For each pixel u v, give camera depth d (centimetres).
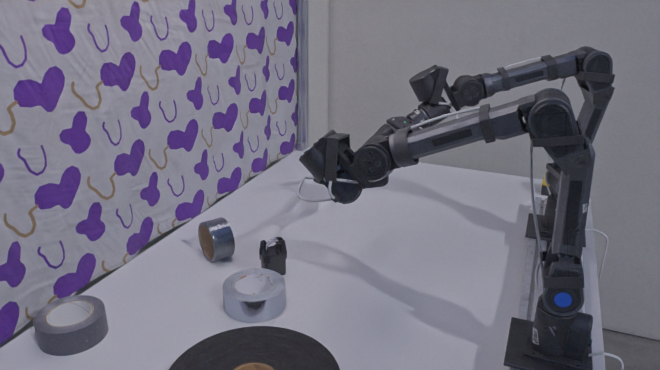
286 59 187.2
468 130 81.8
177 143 138.4
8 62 91.7
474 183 175.9
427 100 123.0
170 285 117.6
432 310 110.7
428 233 142.6
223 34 150.2
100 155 114.3
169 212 140.8
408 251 133.4
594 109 122.2
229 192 165.7
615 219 218.6
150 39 124.4
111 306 110.0
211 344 95.7
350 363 95.6
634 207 214.3
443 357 97.4
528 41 208.1
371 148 86.4
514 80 120.3
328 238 139.1
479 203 161.1
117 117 117.0
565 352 89.6
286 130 194.9
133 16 118.1
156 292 115.0
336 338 101.9
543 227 135.2
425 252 133.1
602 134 209.6
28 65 95.3
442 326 105.8
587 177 79.0
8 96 92.9
